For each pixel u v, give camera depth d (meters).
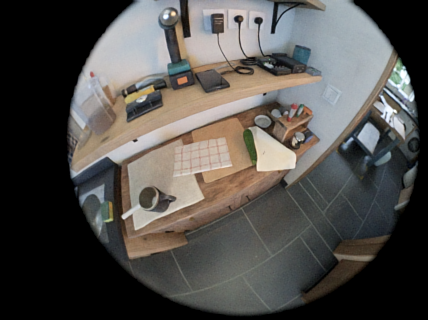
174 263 0.729
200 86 0.330
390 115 1.096
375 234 0.778
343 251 0.679
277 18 0.420
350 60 0.342
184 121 0.616
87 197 0.317
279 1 0.317
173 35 0.227
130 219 0.340
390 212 0.898
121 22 0.160
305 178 1.377
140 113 0.242
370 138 1.580
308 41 0.463
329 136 0.607
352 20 0.229
